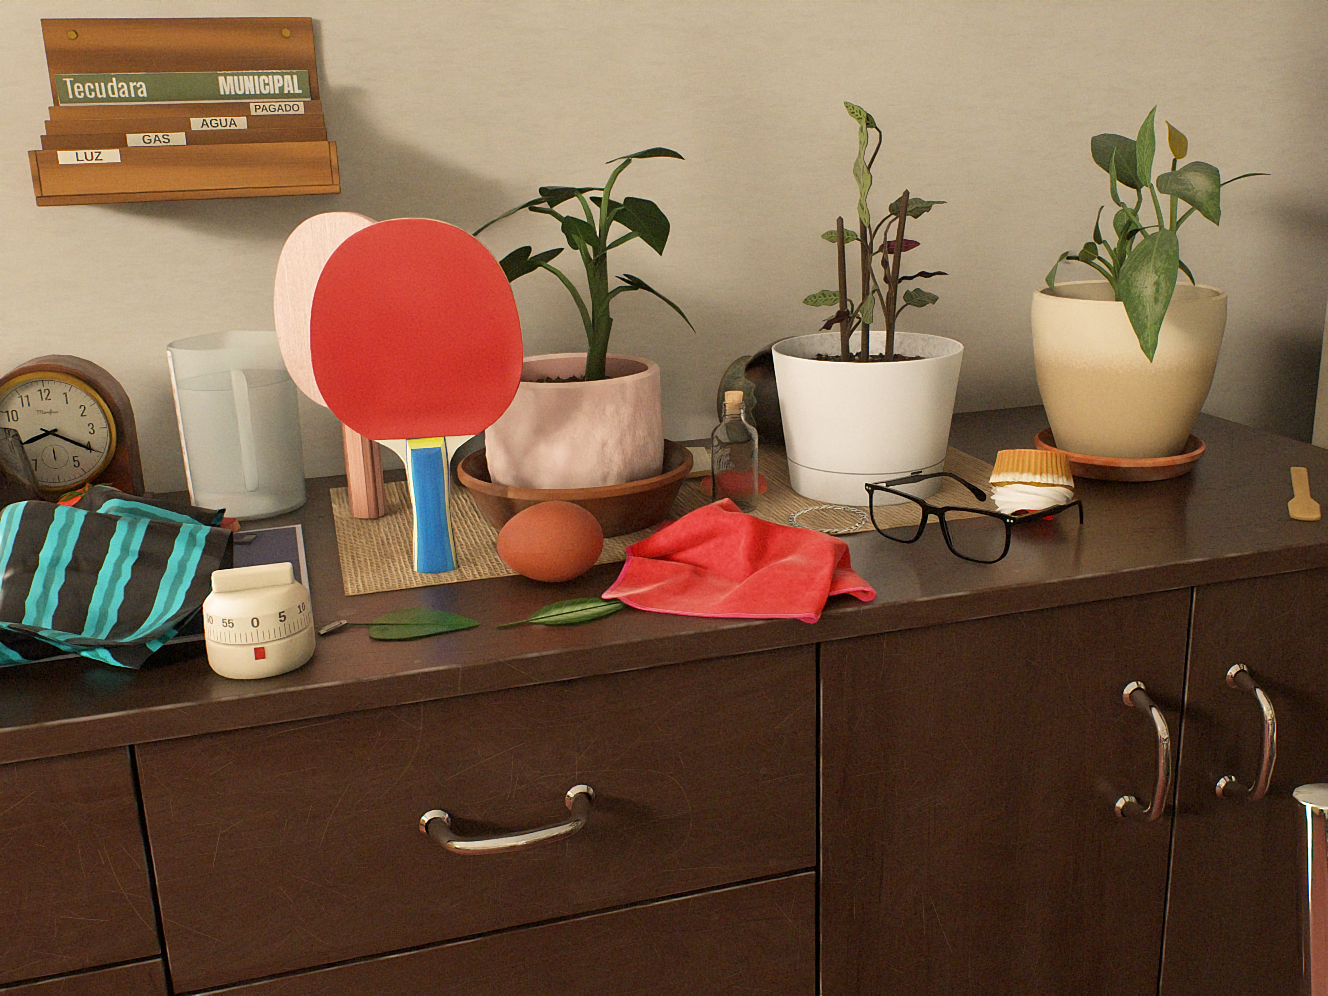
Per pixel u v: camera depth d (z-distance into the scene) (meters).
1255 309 1.548
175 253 1.184
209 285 1.199
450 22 1.202
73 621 0.812
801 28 1.300
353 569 0.960
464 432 0.927
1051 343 1.130
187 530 0.865
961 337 1.442
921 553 0.961
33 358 1.097
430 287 0.896
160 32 1.129
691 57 1.276
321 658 0.801
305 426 1.258
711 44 1.278
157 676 0.781
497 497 0.998
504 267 1.063
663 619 0.847
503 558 0.916
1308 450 1.217
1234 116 1.472
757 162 1.322
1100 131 1.427
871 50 1.327
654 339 1.338
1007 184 1.411
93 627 0.811
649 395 1.019
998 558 0.922
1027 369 1.477
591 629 0.834
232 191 1.064
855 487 1.071
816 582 0.871
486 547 1.002
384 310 0.897
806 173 1.341
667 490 1.023
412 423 0.921
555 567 0.895
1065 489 1.008
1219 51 1.445
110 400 1.075
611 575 0.934
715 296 1.346
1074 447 1.156
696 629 0.829
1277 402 1.593
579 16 1.235
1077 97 1.409
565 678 0.809
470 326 0.907
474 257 0.894
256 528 1.074
